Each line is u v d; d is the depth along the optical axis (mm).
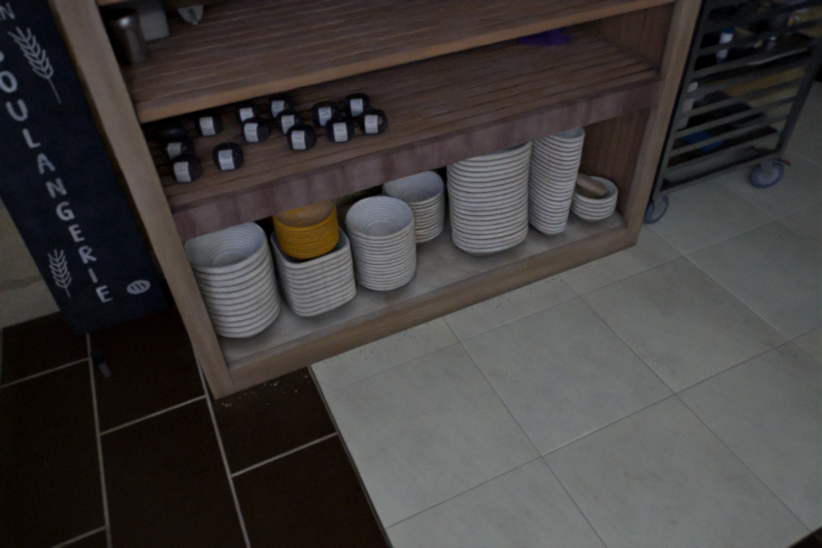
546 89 1788
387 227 1882
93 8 1091
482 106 1725
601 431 1685
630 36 1928
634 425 1696
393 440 1687
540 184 2010
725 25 1867
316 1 1685
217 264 1724
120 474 1639
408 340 1955
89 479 1632
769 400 1741
